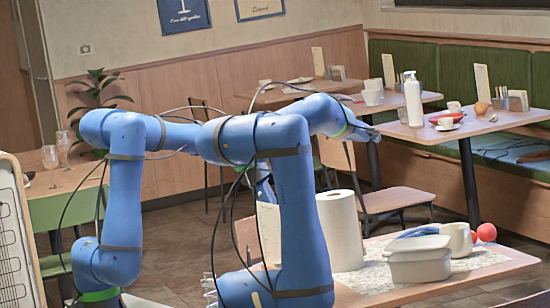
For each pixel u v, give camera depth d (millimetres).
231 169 9366
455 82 8138
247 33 9292
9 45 10433
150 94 9116
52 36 8862
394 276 3745
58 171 6756
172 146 4201
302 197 3245
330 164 6181
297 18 9396
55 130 9311
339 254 3949
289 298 3277
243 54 9294
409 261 3711
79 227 9024
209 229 8327
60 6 8856
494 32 7660
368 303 3608
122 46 9022
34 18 9190
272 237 4095
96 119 3987
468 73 7955
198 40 9186
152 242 8210
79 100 8965
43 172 6800
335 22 9491
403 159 8086
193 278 7172
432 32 8397
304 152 3236
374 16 9349
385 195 6379
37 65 9534
